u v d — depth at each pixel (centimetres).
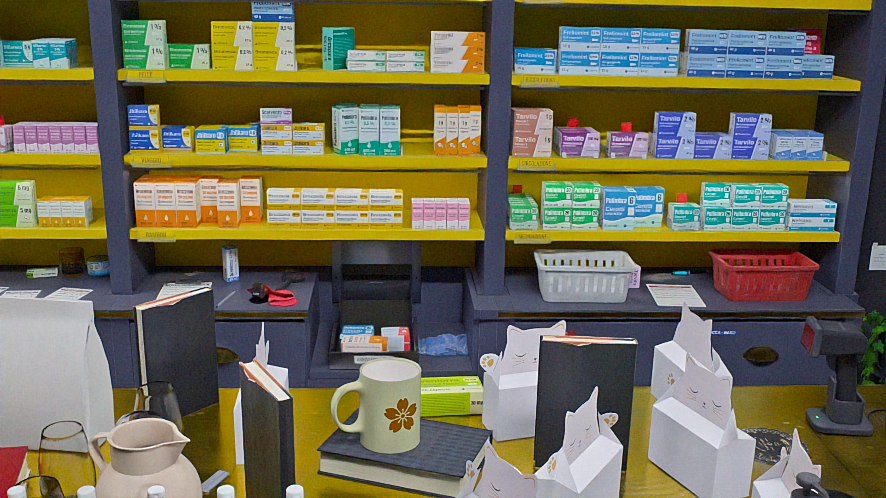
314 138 278.1
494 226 284.6
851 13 272.7
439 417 165.8
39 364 147.2
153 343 156.0
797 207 292.0
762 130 284.6
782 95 308.0
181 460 124.4
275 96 299.5
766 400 175.0
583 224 290.0
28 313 148.4
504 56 270.5
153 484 119.4
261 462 129.7
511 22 267.9
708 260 322.9
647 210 294.5
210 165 304.6
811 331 159.8
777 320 285.7
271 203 283.0
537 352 159.0
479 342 281.3
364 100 301.4
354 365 281.0
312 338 290.0
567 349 142.8
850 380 161.3
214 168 275.8
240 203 308.7
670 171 313.3
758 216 292.3
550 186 286.0
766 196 290.5
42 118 297.5
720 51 277.1
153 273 304.7
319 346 299.4
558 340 143.0
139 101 291.7
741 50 277.3
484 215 287.2
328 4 292.4
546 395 145.3
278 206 283.3
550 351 143.1
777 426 164.6
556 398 145.3
